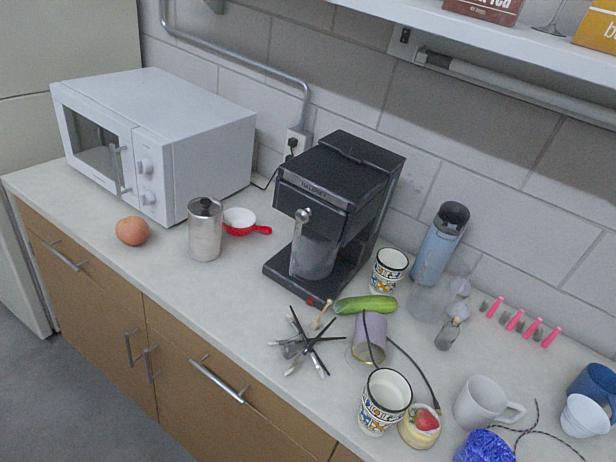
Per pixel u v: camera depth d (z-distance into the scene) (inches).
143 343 44.91
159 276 37.22
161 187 38.87
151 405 53.89
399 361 34.69
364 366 33.59
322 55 42.39
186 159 39.41
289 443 35.74
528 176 36.52
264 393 34.08
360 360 33.88
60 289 53.17
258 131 52.27
